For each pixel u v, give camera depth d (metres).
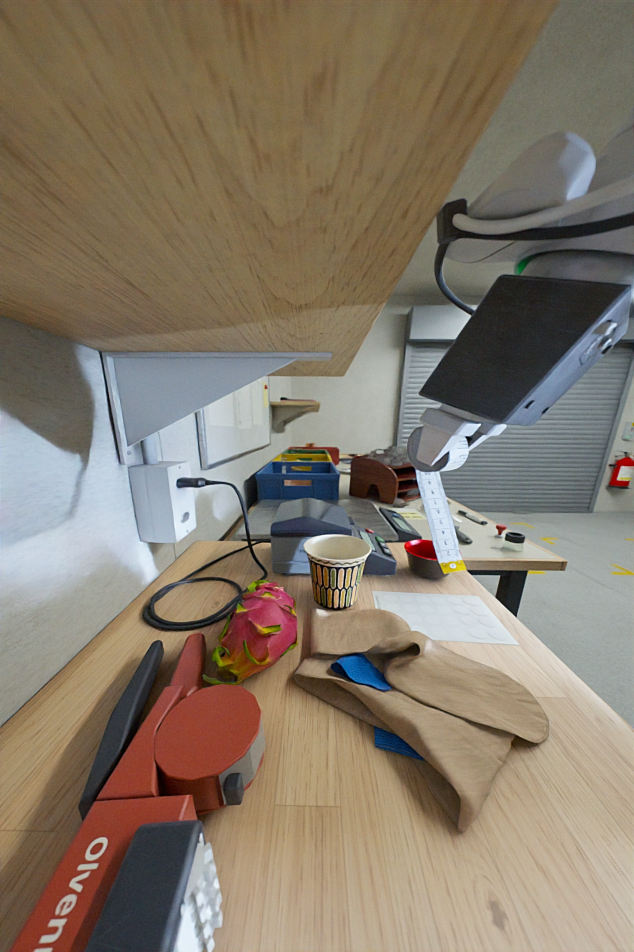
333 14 0.063
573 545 2.510
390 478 1.141
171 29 0.066
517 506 3.482
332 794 0.198
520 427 3.250
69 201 0.116
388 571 0.483
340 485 1.539
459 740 0.222
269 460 1.700
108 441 0.369
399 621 0.352
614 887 0.159
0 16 0.064
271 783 0.204
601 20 0.953
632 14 0.939
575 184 0.103
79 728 0.241
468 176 1.547
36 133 0.089
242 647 0.276
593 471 3.358
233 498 0.949
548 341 0.138
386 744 0.228
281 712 0.255
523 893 0.157
